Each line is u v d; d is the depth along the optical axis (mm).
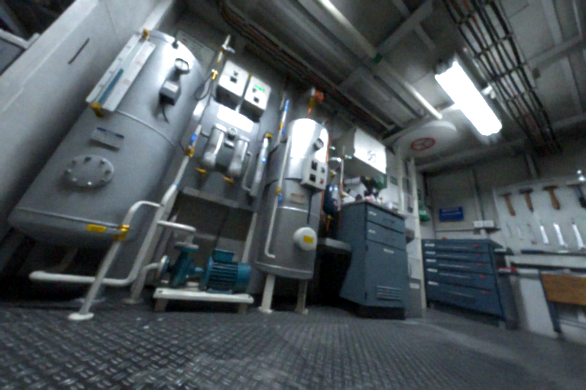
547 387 701
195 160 1207
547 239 1974
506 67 1417
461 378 647
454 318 1923
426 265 2525
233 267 985
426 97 1947
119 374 388
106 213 715
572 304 1804
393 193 2610
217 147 1148
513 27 1331
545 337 1787
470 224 2622
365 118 2128
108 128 755
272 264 1045
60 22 679
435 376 628
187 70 944
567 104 1767
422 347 886
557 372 883
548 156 2165
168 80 883
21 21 1931
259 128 1493
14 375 341
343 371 555
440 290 2314
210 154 1112
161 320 668
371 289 1274
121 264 1020
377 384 521
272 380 457
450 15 1202
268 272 1041
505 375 740
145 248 738
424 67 1679
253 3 1381
